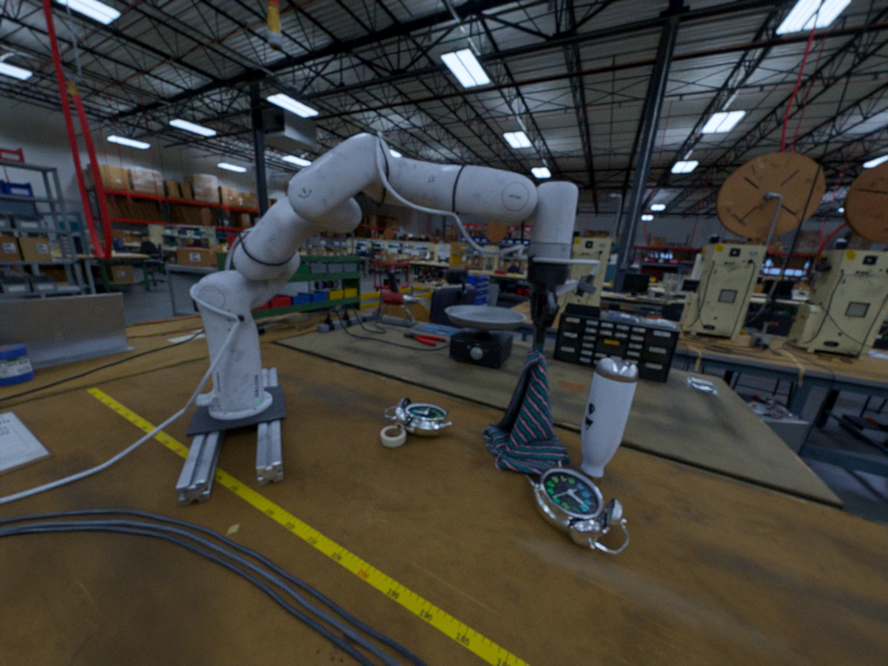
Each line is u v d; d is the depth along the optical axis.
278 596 0.377
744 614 0.395
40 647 0.316
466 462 0.653
